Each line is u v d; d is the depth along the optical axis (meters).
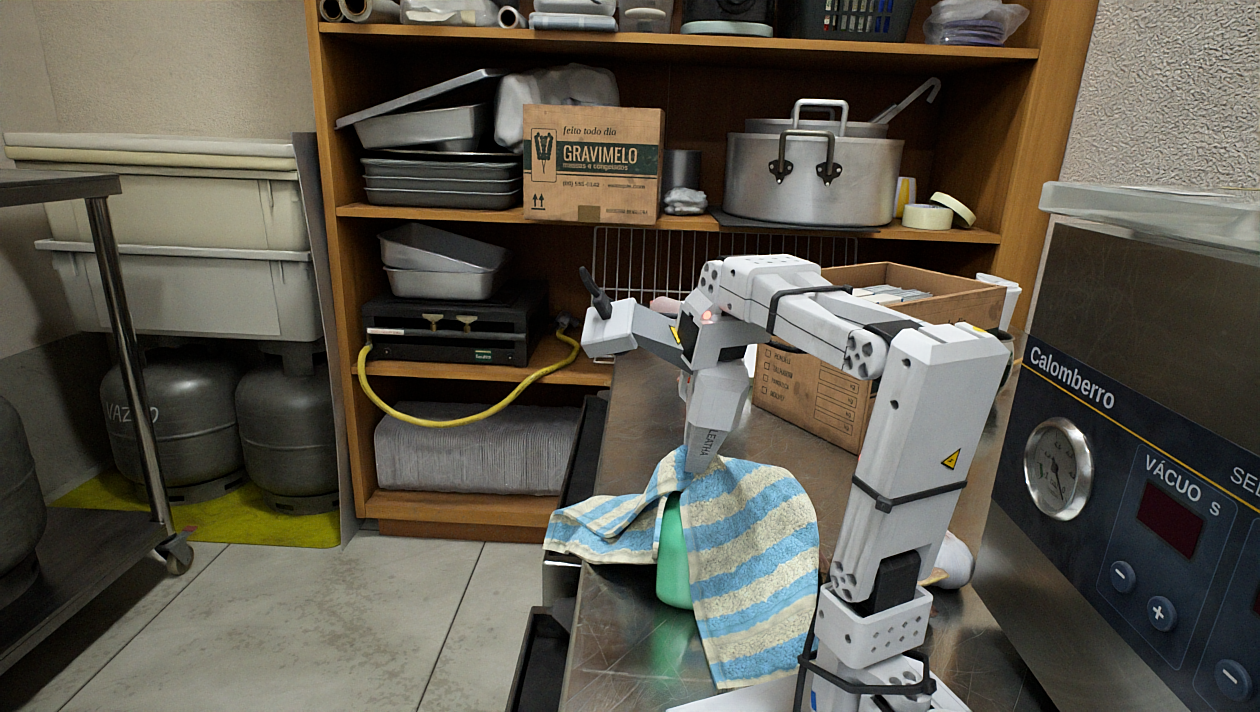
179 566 1.608
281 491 1.836
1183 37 1.134
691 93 1.854
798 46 1.394
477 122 1.554
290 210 1.646
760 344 0.919
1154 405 0.356
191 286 1.710
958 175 1.727
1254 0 1.003
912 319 0.345
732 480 0.522
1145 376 0.365
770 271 0.395
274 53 1.864
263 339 1.762
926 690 0.335
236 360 1.974
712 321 0.434
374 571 1.671
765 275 0.393
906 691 0.335
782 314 0.368
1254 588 0.294
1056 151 1.441
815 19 1.419
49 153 1.589
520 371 1.656
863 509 0.325
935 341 0.290
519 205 1.690
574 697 0.447
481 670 1.380
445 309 1.644
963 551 0.559
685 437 0.525
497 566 1.712
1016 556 0.481
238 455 1.953
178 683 1.314
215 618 1.489
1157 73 1.188
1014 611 0.480
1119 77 1.285
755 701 0.426
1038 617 0.451
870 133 1.472
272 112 1.913
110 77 1.895
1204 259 0.330
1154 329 0.360
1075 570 0.413
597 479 0.733
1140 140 1.222
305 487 1.831
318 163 1.532
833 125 1.440
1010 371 0.980
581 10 1.540
